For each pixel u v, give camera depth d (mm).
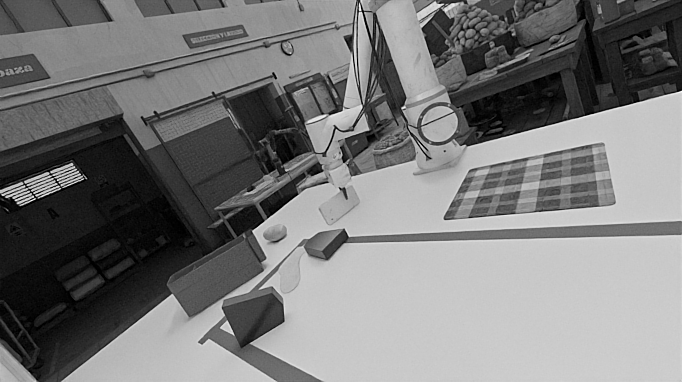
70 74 3583
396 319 454
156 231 7402
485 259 480
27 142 3045
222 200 4544
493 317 379
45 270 6002
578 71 2305
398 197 890
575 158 618
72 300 6069
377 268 604
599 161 568
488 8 7872
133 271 6079
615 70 1988
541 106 2596
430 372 353
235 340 613
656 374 256
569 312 339
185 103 4438
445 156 919
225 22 5080
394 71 10404
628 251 372
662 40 2203
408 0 713
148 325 919
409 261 573
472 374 328
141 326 940
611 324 307
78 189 6524
